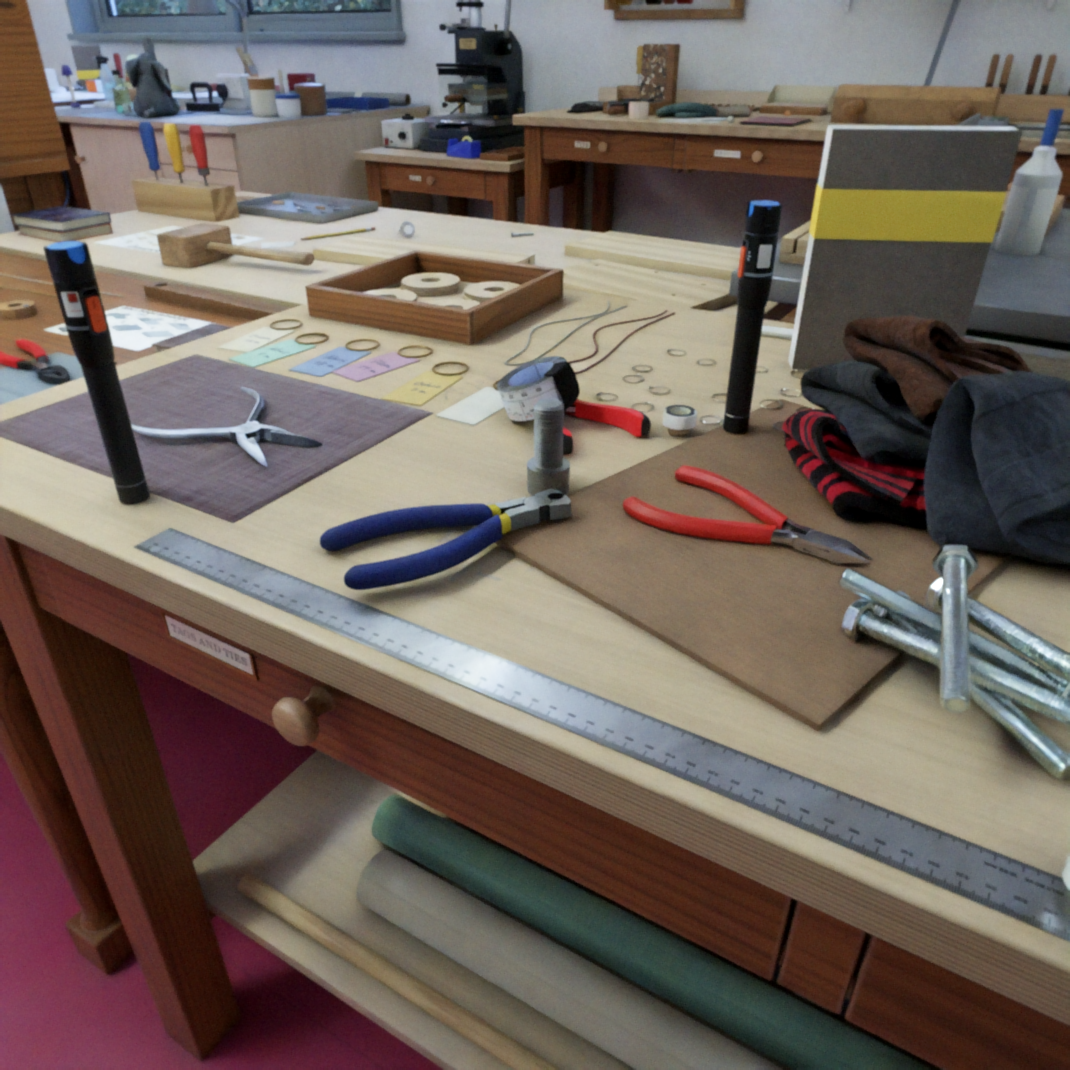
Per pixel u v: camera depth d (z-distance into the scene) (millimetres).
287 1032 1108
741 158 2682
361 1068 1070
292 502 582
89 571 554
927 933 317
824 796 355
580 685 418
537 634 453
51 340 1182
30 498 588
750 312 618
